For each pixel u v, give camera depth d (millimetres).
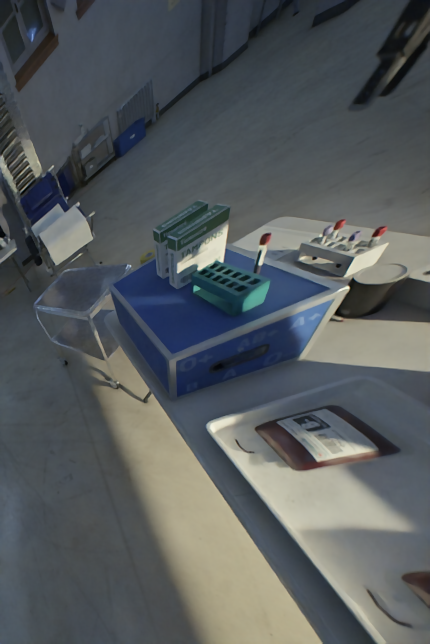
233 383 583
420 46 256
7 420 2152
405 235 544
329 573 353
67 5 3893
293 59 2811
